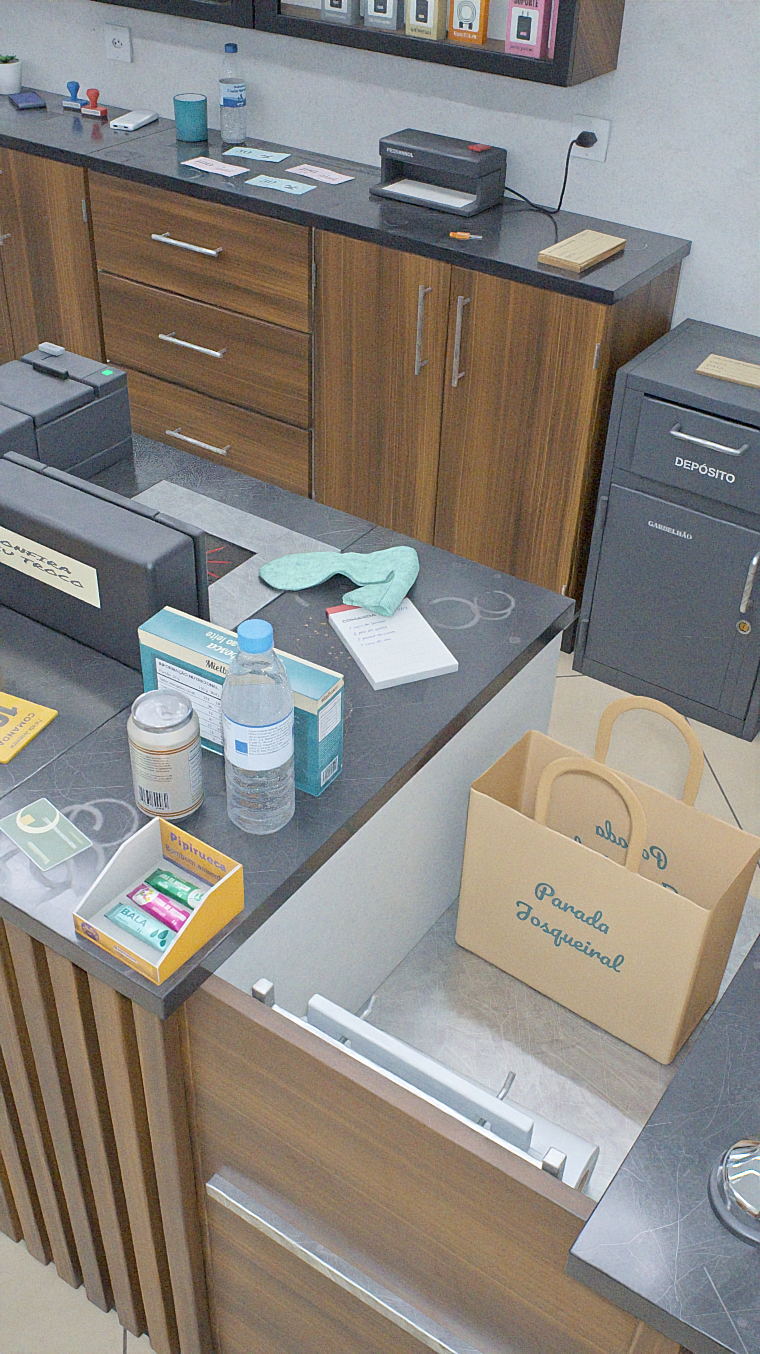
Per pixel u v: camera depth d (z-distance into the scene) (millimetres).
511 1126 1037
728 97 2499
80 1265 1671
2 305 3469
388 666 1426
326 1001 1123
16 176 3194
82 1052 1279
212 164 2991
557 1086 1392
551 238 2659
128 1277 1547
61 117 3282
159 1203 1413
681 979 1333
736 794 2668
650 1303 882
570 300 2498
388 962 1492
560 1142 1249
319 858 1226
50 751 1313
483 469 2823
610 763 2733
